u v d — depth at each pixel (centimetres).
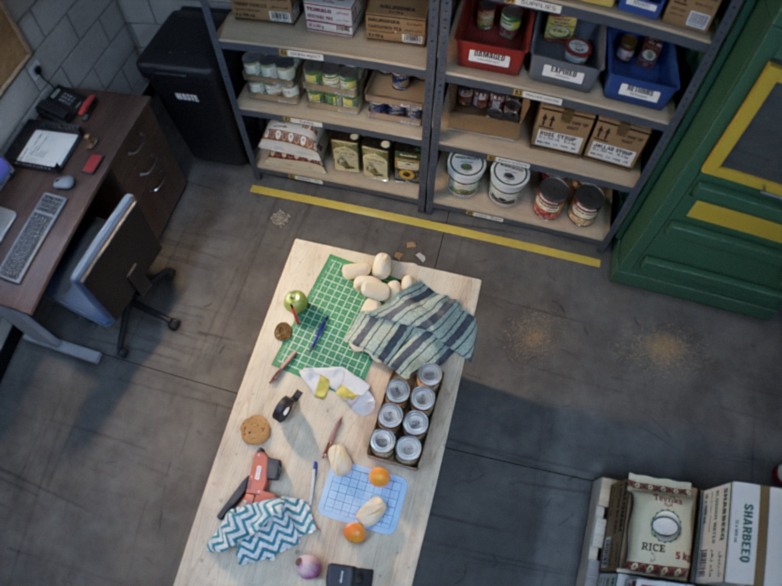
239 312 296.1
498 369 282.4
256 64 261.4
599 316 294.2
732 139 190.4
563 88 223.9
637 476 220.9
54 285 251.6
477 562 243.9
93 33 287.0
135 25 313.6
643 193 263.4
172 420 271.6
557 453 264.4
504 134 250.7
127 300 243.8
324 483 172.8
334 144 300.6
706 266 268.2
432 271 203.7
